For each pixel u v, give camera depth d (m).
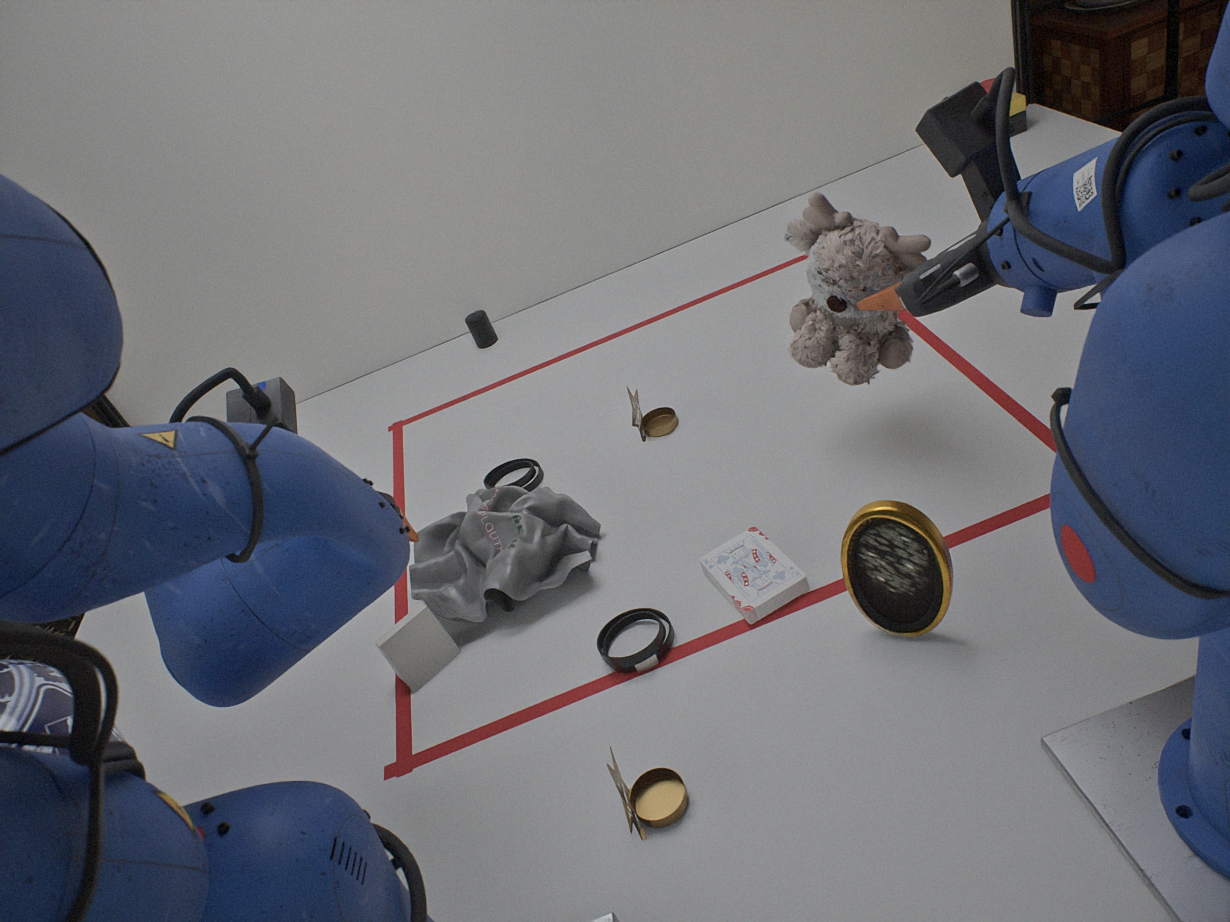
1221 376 0.255
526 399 1.209
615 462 1.028
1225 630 0.427
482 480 1.089
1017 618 0.691
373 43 1.191
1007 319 0.995
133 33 1.129
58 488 0.314
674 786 0.674
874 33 1.324
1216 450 0.266
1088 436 0.332
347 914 0.350
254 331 1.366
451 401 1.275
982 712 0.640
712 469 0.959
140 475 0.355
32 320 0.227
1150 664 0.627
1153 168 0.431
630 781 0.691
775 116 1.359
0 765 0.247
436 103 1.248
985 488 0.808
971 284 0.590
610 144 1.329
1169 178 0.429
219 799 0.373
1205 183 0.410
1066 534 0.381
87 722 0.246
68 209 1.221
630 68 1.277
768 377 1.060
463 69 1.232
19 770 0.252
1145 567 0.331
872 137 1.410
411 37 1.197
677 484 0.959
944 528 0.787
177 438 0.387
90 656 0.217
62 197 1.211
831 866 0.590
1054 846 0.555
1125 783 0.561
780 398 1.019
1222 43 0.358
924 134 0.575
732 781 0.662
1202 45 1.940
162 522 0.358
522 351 1.326
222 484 0.381
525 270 1.406
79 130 1.173
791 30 1.296
